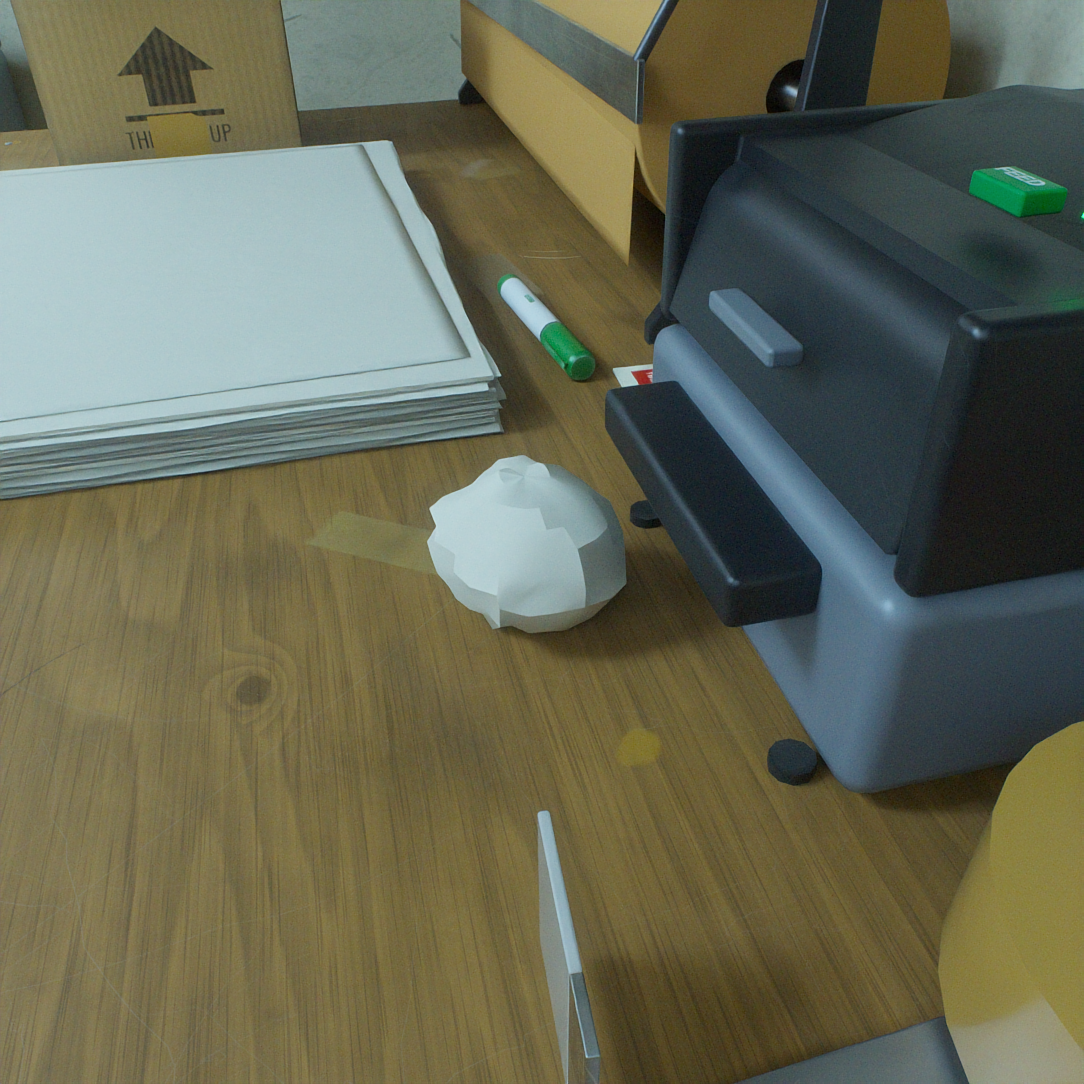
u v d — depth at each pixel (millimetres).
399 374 494
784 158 340
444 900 284
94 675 365
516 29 764
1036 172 306
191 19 817
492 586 347
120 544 433
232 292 585
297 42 1452
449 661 367
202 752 333
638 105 522
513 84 850
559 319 624
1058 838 224
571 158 705
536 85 774
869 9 506
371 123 1065
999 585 265
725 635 376
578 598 349
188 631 384
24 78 1398
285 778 323
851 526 286
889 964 266
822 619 294
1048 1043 197
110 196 751
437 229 772
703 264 370
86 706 351
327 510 451
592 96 633
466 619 386
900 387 259
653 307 637
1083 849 222
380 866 294
